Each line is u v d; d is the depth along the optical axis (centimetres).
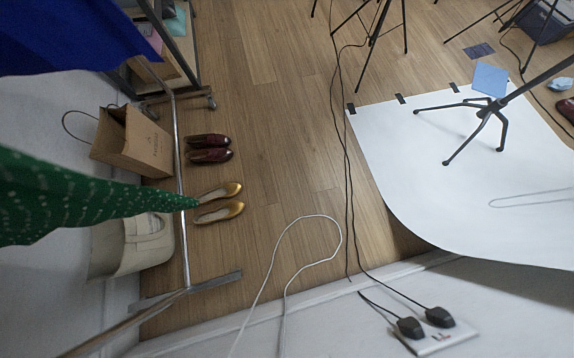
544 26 105.8
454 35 125.1
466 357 29.9
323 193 92.2
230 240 83.6
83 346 32.3
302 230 86.0
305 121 106.3
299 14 138.2
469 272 57.8
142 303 63.6
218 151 91.7
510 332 32.3
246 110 107.7
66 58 36.7
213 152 90.8
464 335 33.4
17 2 28.1
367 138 103.5
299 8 140.5
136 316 43.5
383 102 112.4
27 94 56.1
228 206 85.3
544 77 68.5
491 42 133.7
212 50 123.1
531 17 133.3
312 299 66.7
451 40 133.2
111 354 60.2
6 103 50.9
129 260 58.6
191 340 60.8
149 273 78.3
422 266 70.1
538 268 49.6
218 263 80.3
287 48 125.8
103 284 64.3
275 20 135.1
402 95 114.8
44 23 31.0
